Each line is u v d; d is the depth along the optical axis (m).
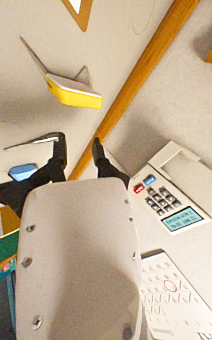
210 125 0.204
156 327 0.286
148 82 0.277
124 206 0.083
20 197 0.069
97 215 0.069
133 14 0.197
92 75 0.233
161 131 0.261
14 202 0.066
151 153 0.279
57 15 0.144
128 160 0.325
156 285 0.281
